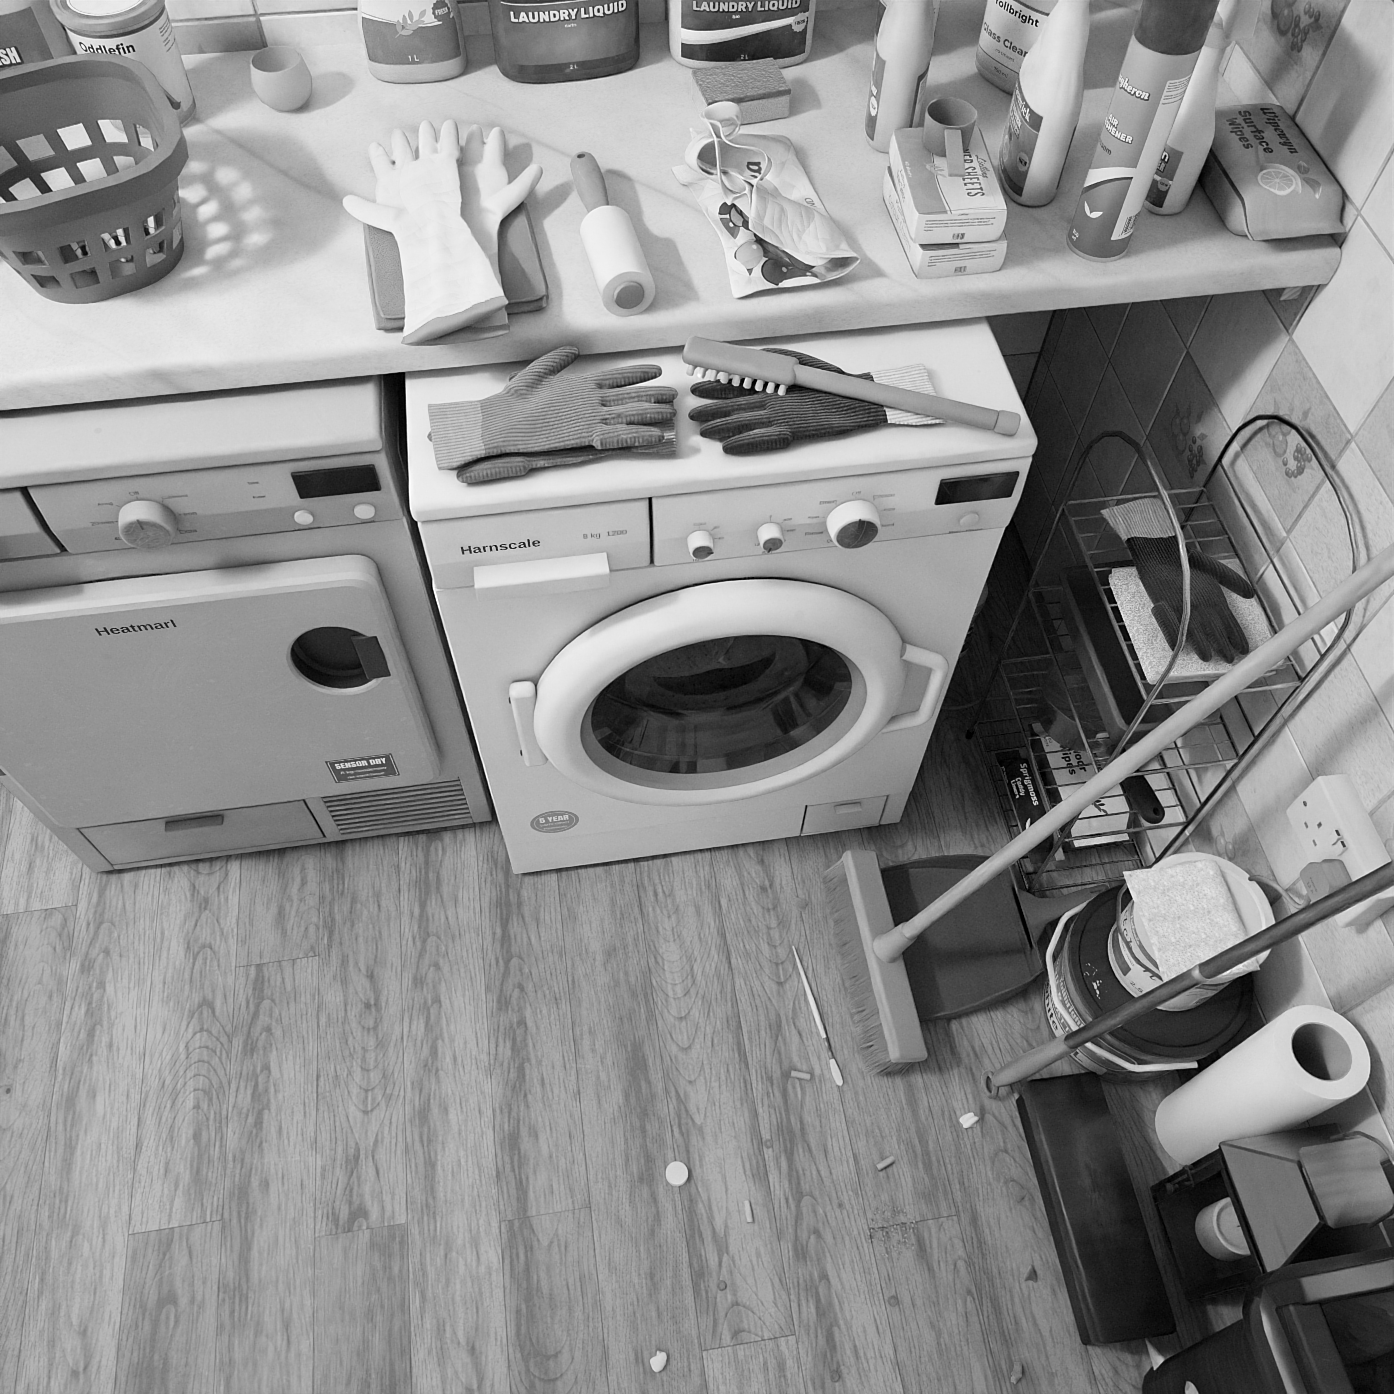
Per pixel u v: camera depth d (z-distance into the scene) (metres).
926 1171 1.587
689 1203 1.562
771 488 1.134
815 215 1.171
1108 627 1.577
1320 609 1.061
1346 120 1.184
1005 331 1.923
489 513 1.101
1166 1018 1.506
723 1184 1.575
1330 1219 1.227
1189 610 1.203
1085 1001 1.513
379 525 1.239
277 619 1.285
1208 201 1.252
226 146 1.280
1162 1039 1.492
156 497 1.149
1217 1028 1.500
